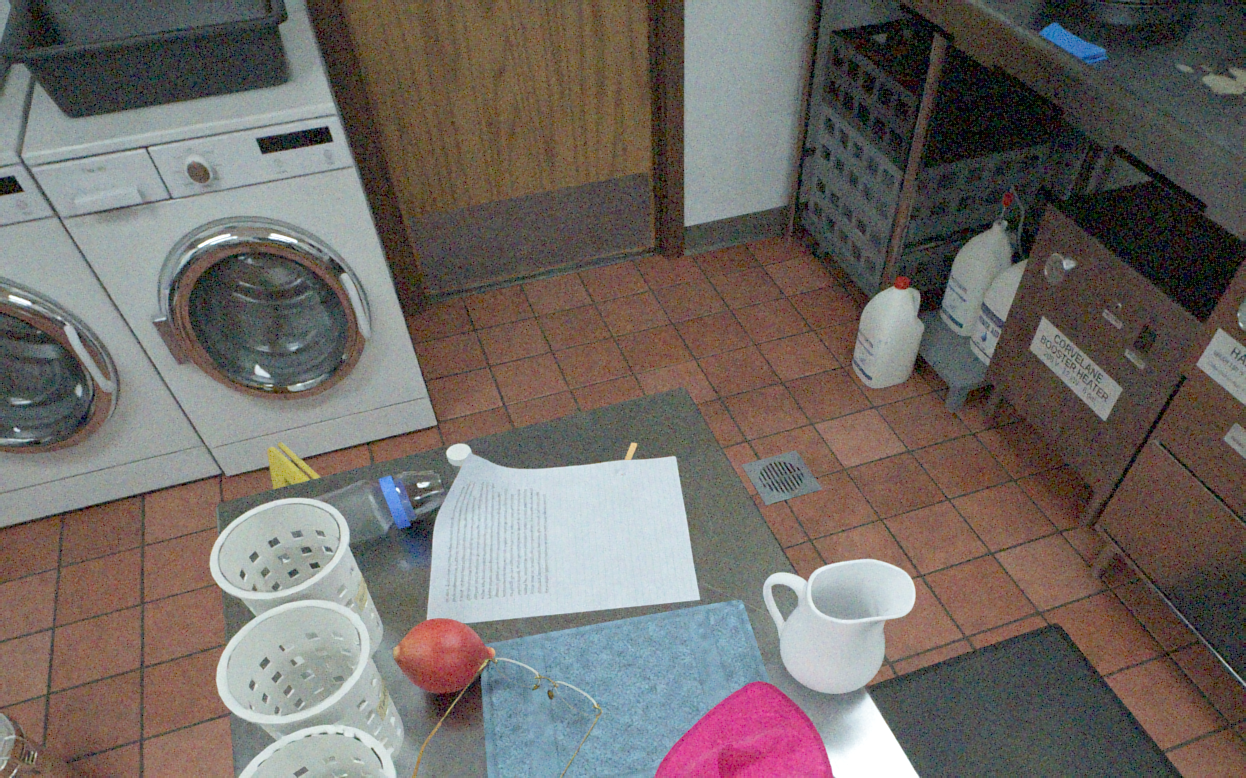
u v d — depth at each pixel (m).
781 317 2.627
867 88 2.264
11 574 2.046
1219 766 1.695
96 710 1.812
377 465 0.931
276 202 1.734
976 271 2.230
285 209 1.751
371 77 2.180
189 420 2.076
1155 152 1.385
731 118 2.535
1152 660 1.851
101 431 2.011
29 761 1.478
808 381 2.438
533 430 0.962
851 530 2.089
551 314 2.657
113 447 2.054
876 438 2.289
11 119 1.608
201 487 2.216
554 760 0.707
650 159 2.615
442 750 0.719
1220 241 1.708
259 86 1.665
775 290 2.715
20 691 1.845
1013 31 1.593
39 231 1.642
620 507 0.886
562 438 0.953
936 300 2.674
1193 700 1.788
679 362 2.503
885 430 2.307
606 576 0.830
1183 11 1.756
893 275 2.331
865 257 2.480
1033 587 1.975
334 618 0.646
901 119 2.129
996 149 2.229
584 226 2.712
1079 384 1.884
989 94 2.093
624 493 0.897
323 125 1.651
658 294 2.712
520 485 0.908
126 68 1.560
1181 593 1.689
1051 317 1.904
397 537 0.867
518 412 2.375
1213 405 1.490
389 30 2.114
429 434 2.328
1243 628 1.573
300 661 0.752
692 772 0.681
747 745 0.687
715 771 0.666
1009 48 1.612
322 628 0.661
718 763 0.695
